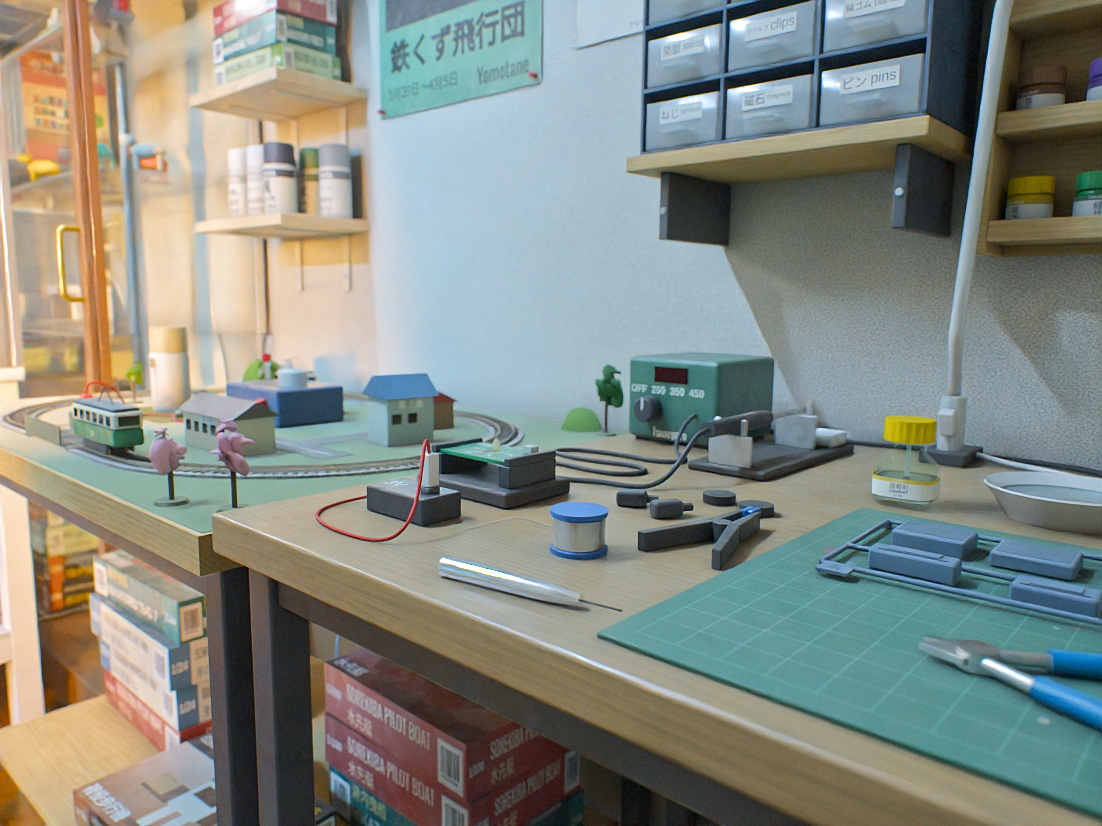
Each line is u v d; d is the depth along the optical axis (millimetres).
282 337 1628
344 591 445
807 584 412
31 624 1557
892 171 811
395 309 1373
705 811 327
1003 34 610
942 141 677
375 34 1338
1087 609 367
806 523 537
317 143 1480
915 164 690
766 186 903
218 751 623
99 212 1392
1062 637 349
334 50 1361
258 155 1368
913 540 467
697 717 294
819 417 887
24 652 1553
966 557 458
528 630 358
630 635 346
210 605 608
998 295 758
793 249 889
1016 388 756
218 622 601
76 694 1652
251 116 1508
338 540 489
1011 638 347
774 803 276
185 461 819
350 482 733
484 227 1210
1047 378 738
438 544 483
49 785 1143
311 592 469
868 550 455
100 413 806
